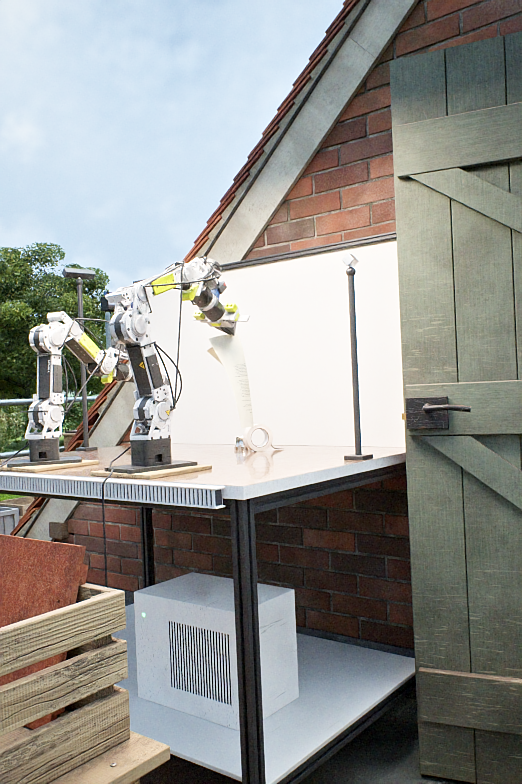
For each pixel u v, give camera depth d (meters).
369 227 2.393
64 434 6.037
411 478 1.941
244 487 1.486
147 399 1.814
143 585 2.958
